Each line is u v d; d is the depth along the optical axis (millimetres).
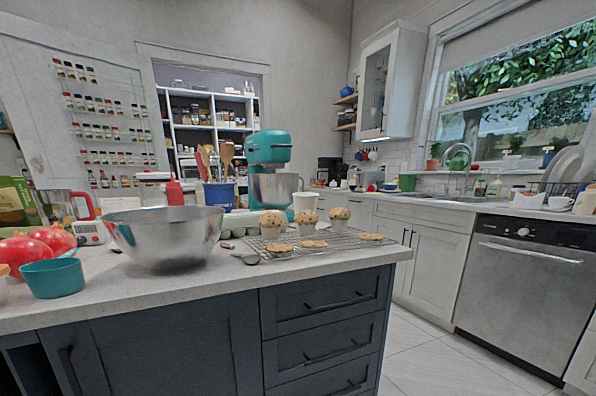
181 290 526
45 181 2178
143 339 564
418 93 2516
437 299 2006
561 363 1420
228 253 738
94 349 523
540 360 1496
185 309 573
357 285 771
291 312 704
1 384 536
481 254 1671
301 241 794
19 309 448
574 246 1298
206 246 603
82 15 2251
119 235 533
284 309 691
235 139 4755
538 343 1490
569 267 1328
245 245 815
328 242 841
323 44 3072
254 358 693
